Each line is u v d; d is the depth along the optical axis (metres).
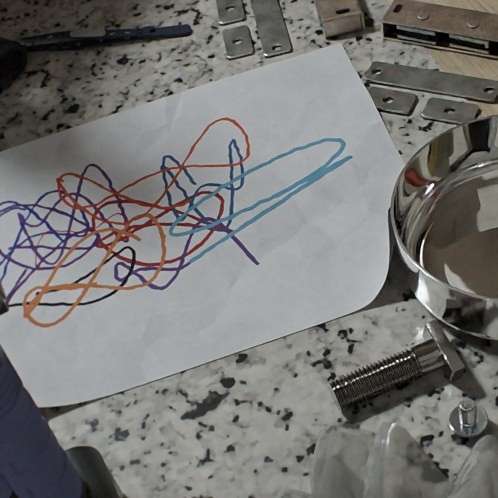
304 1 0.760
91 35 0.748
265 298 0.588
